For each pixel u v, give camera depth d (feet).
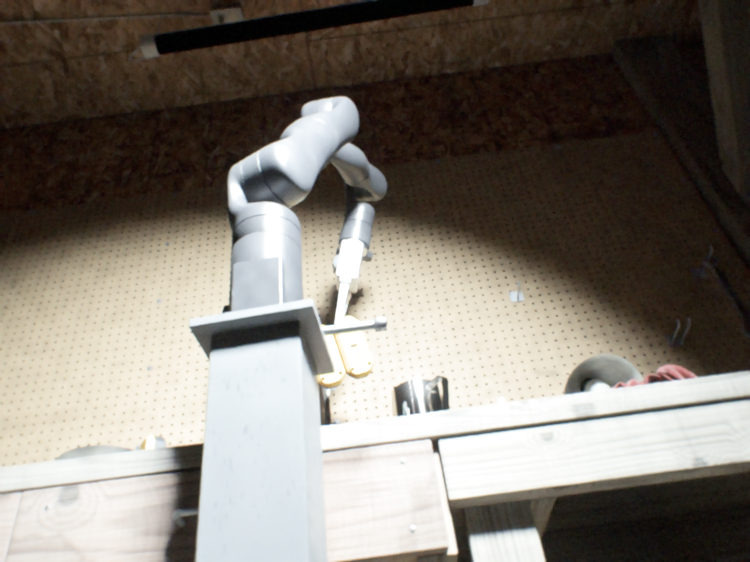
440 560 2.720
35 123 8.319
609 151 7.051
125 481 2.916
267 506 1.926
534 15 7.895
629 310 5.681
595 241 6.229
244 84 8.202
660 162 6.877
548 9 7.854
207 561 1.847
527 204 6.622
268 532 1.876
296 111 8.111
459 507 2.850
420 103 8.017
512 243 6.315
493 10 7.792
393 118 7.861
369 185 5.068
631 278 5.907
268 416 2.120
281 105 8.218
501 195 6.736
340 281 4.766
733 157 6.328
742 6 6.277
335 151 3.773
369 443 2.954
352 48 7.979
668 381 3.214
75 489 2.909
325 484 2.836
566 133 7.431
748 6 8.096
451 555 2.685
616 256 6.088
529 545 2.752
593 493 3.690
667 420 2.936
